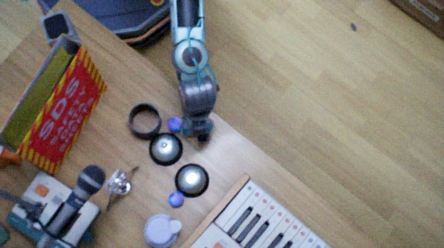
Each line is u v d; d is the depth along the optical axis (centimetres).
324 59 240.7
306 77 238.9
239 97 236.3
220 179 154.8
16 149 125.8
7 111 156.9
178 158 154.9
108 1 215.9
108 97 158.5
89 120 157.0
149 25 217.0
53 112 131.4
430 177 231.8
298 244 147.2
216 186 154.3
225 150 156.4
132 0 216.3
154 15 215.4
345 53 241.5
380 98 237.9
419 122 236.3
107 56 160.9
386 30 244.2
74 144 155.6
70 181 153.5
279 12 244.5
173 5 130.4
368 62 241.0
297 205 153.9
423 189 230.7
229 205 148.7
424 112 237.3
